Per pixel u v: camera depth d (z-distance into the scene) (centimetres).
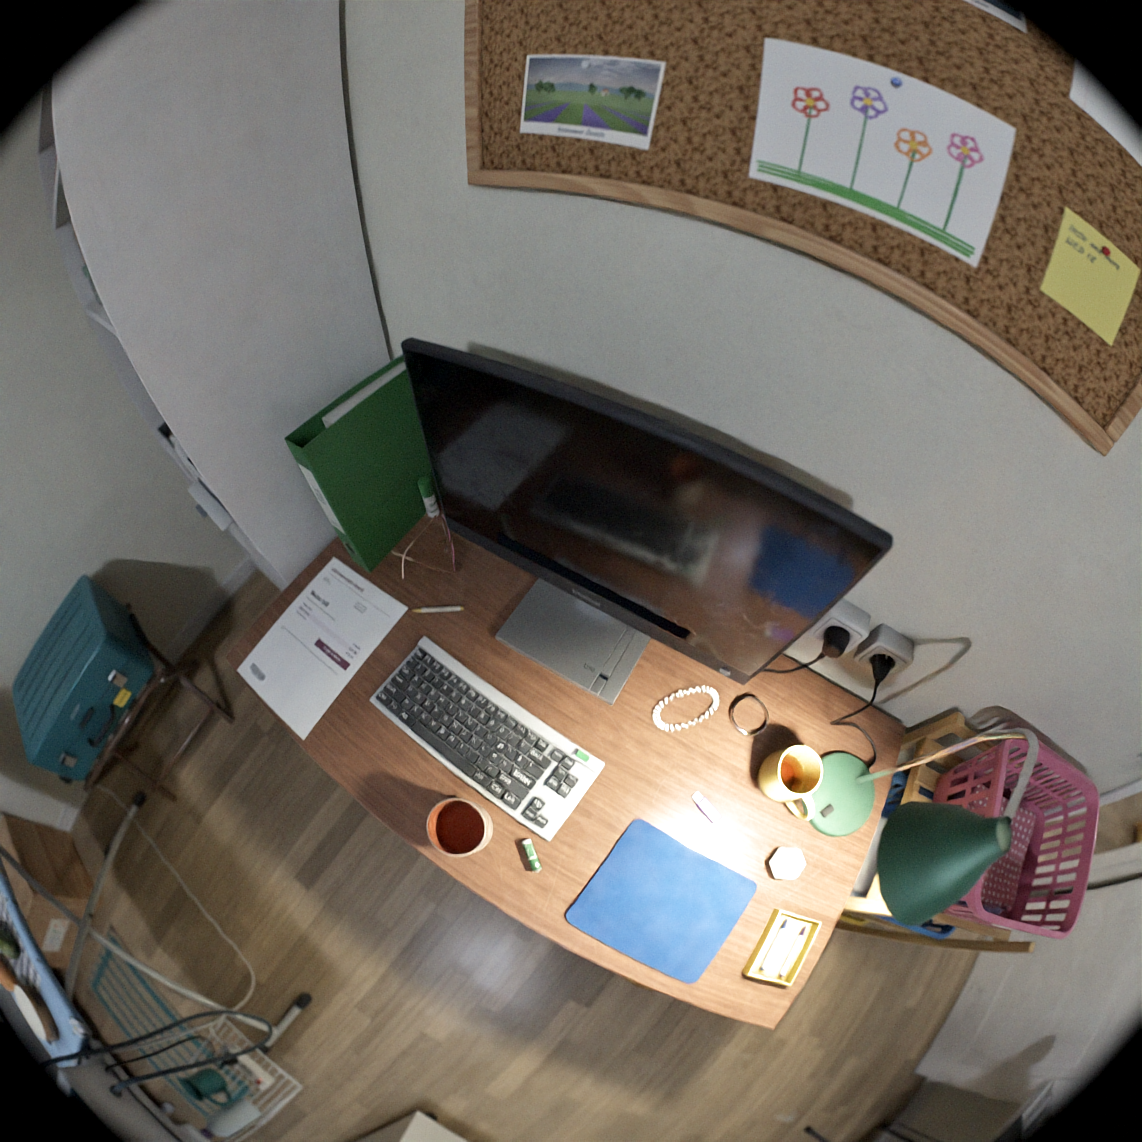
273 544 70.2
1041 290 16.1
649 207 33.6
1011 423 27.0
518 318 53.8
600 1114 64.2
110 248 20.0
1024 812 43.4
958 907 33.8
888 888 23.6
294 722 62.6
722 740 65.4
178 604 130.5
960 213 16.9
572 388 38.7
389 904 103.2
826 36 10.3
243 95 18.7
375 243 53.4
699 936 48.6
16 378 39.9
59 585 77.2
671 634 61.0
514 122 29.6
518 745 63.3
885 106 13.4
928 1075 45.1
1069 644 34.2
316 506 75.9
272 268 42.3
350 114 33.4
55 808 77.8
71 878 64.3
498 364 40.6
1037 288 16.4
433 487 84.6
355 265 53.8
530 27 18.5
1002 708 49.3
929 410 32.8
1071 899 25.8
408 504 79.9
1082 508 25.1
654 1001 90.2
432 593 77.1
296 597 75.0
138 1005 50.1
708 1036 81.6
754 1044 78.0
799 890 51.9
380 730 63.6
